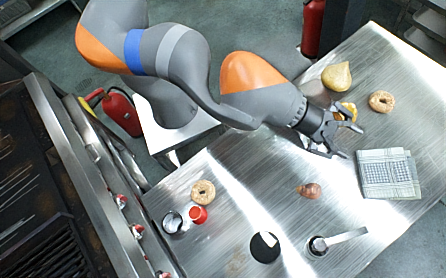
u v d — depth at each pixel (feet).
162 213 3.607
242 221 3.405
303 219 3.301
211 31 7.831
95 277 2.785
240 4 8.061
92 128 4.327
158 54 2.129
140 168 6.504
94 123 5.199
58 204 3.170
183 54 2.079
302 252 3.164
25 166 3.445
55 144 3.458
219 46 7.569
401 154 3.328
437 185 3.210
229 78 2.005
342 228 3.194
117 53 2.224
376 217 3.182
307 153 3.609
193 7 8.327
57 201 3.187
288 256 3.171
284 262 3.154
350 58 4.065
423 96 3.658
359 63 4.008
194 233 3.442
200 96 2.124
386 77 3.852
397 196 3.179
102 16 2.234
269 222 3.350
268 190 3.502
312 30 5.629
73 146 3.431
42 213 3.159
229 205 3.508
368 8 7.259
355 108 3.451
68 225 3.058
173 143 4.613
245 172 3.643
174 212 3.338
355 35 4.208
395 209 3.183
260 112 2.046
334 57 4.116
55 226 3.036
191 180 3.721
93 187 3.152
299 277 3.071
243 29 7.669
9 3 7.927
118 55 2.228
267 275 3.130
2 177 3.440
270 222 3.348
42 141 3.641
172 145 4.605
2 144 3.643
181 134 4.656
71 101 4.605
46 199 3.221
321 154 2.316
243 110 2.017
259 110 2.032
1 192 3.357
